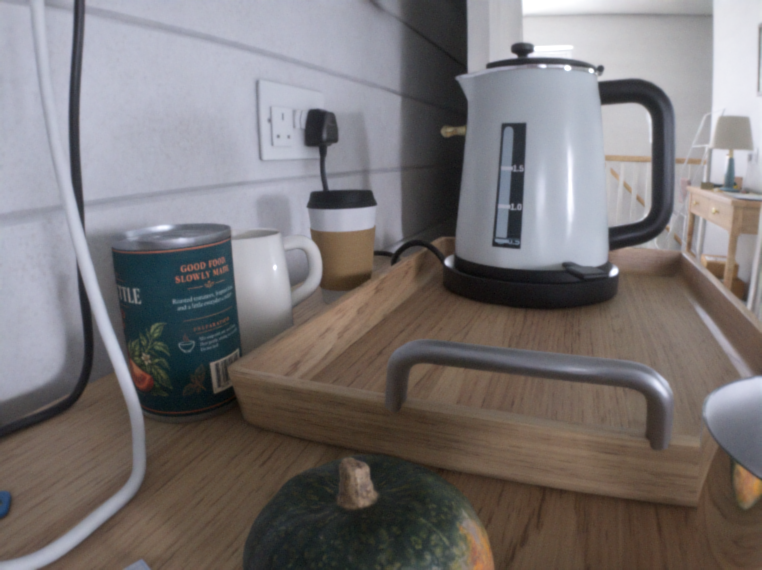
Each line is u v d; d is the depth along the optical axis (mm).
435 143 1152
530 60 408
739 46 2610
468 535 124
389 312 432
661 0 3605
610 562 160
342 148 705
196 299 251
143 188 380
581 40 4313
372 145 806
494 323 399
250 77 493
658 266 542
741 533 87
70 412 271
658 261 541
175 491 206
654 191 442
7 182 273
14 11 257
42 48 180
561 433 189
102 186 343
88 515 186
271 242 346
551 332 375
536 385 289
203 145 441
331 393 226
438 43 1120
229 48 458
